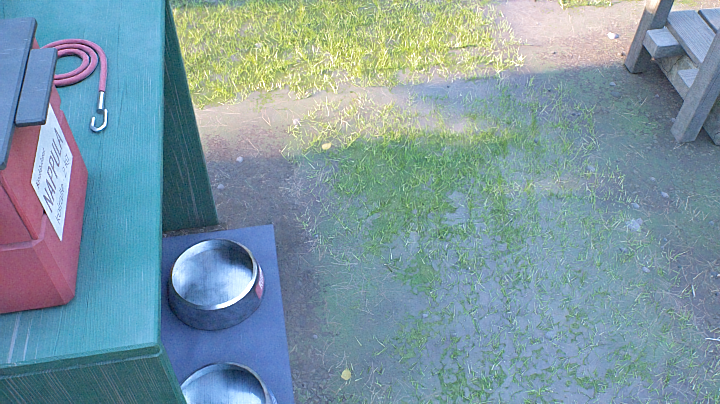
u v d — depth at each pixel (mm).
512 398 1301
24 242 619
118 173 819
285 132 1767
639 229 1567
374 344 1373
